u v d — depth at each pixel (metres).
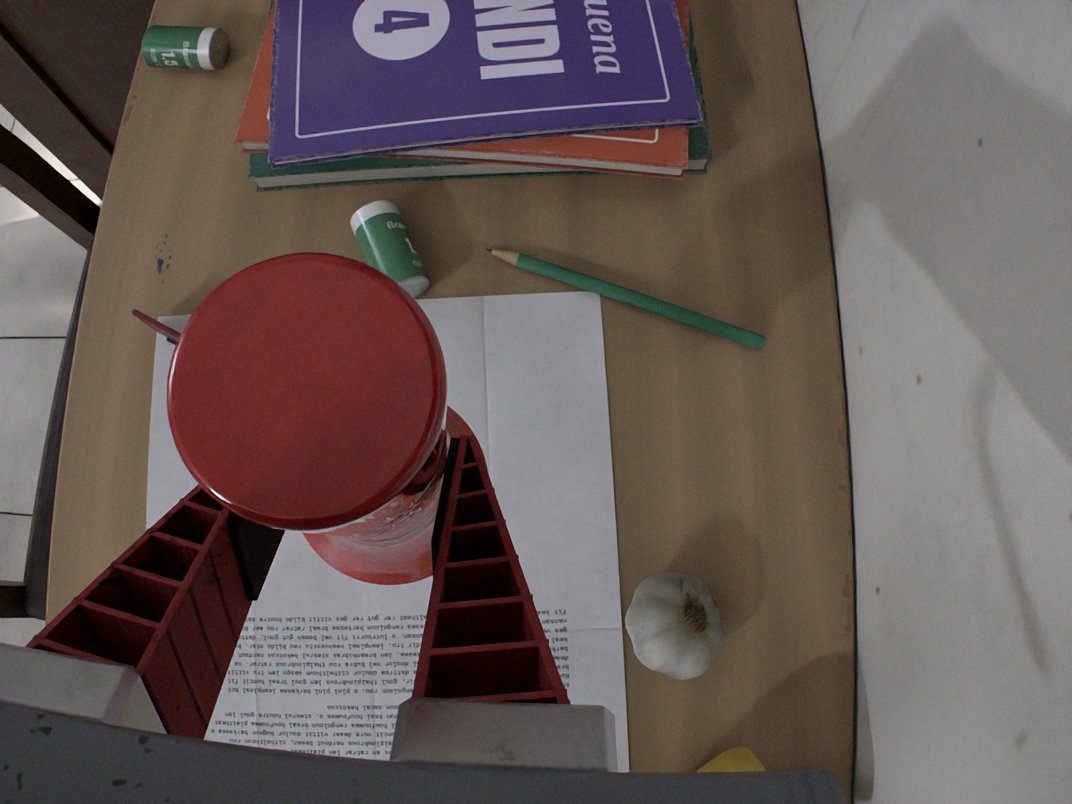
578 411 0.384
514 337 0.393
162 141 0.424
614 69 0.391
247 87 0.431
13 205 1.246
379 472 0.089
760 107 0.425
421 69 0.391
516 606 0.119
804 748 0.346
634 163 0.386
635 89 0.388
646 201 0.411
